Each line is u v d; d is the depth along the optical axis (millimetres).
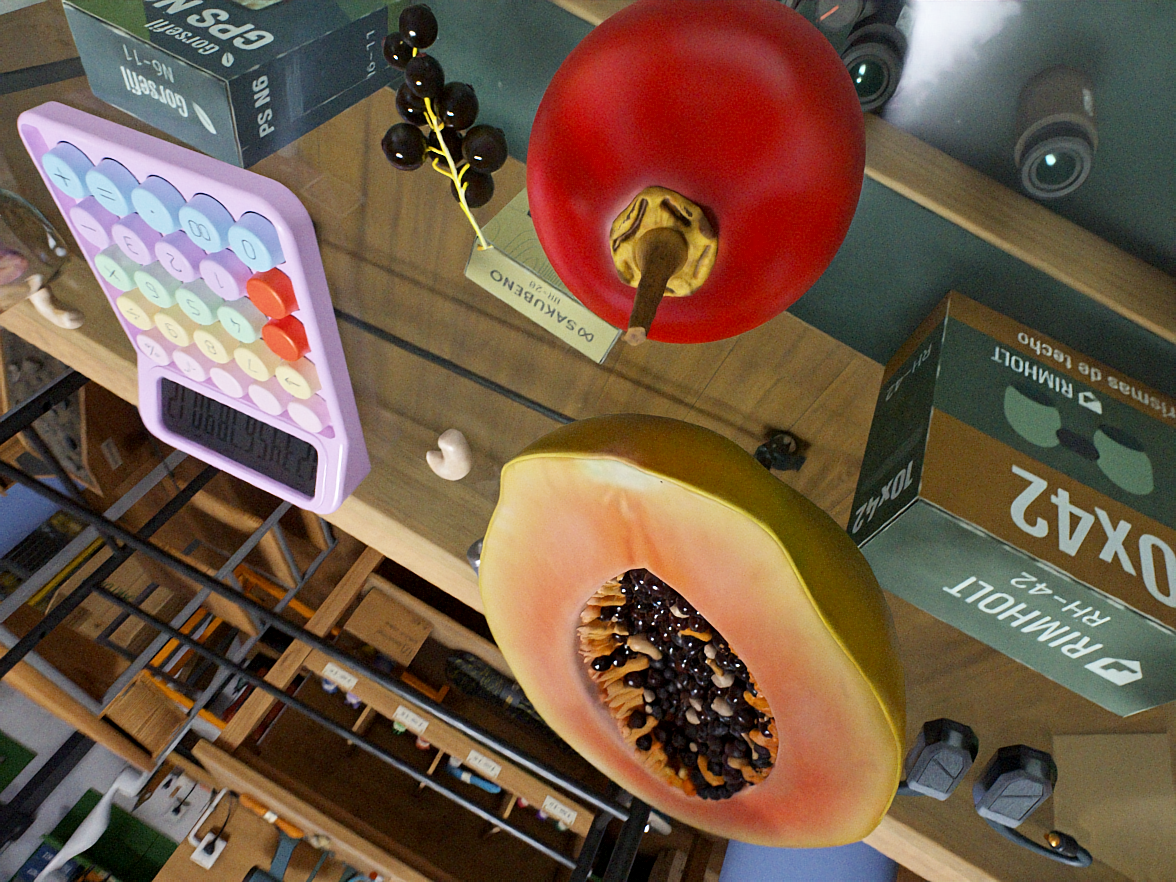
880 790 168
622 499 132
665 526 132
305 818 1956
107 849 3582
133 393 358
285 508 2421
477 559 282
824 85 90
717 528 126
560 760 3614
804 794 188
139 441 2968
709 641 166
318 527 2692
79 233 250
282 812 2086
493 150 155
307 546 3066
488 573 179
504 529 159
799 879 1789
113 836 3618
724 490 122
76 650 2060
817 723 158
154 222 220
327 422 268
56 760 3575
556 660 198
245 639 3886
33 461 3148
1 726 3748
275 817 2178
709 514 124
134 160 205
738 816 221
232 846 2416
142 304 264
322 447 274
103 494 2933
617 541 143
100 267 254
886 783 164
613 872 892
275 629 4294
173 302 252
